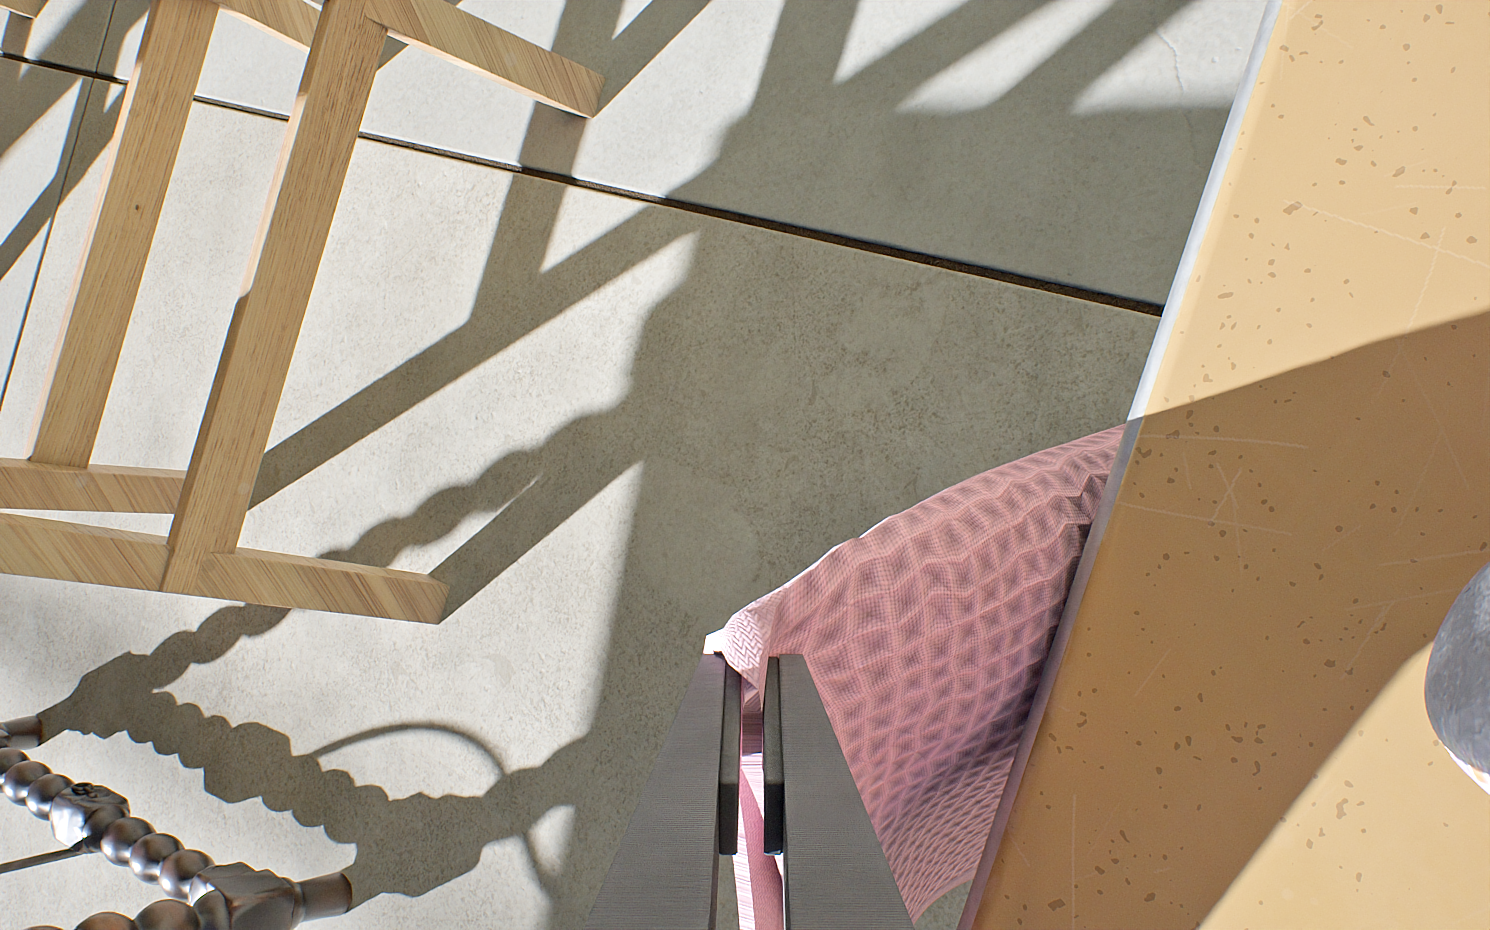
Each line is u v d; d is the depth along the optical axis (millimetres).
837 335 1142
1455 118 198
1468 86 198
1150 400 220
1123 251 1006
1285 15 215
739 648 160
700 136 1258
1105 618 219
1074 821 217
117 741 1675
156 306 1754
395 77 1531
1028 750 228
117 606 1715
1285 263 210
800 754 140
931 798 251
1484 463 190
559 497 1301
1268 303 210
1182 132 992
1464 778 187
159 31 1321
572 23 1377
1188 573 212
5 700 1842
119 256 1353
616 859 119
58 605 1796
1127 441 225
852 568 180
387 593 1328
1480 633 150
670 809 128
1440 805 188
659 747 1193
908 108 1131
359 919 1384
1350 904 193
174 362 1713
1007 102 1078
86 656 1741
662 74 1296
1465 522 191
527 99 1401
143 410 1739
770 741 145
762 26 1233
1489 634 148
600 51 1348
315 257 1205
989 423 1050
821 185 1172
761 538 1159
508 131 1411
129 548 1160
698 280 1237
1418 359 197
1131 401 987
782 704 152
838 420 1130
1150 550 216
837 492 1121
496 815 1294
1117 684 216
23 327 1957
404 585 1337
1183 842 207
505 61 1267
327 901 1374
